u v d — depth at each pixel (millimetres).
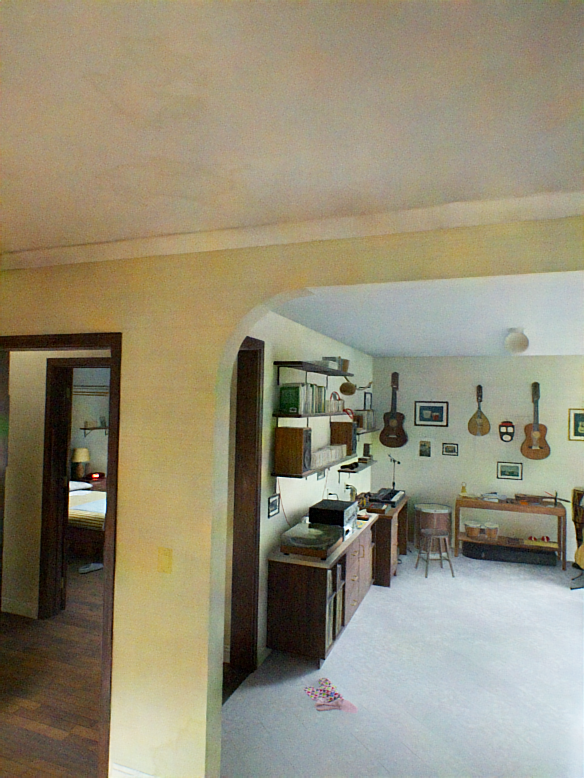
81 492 7218
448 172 1653
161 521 2394
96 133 1460
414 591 5074
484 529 6320
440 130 1401
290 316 3922
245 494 3529
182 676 2331
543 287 2778
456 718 3032
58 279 2659
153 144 1516
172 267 2412
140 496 2440
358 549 4427
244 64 1145
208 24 1026
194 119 1375
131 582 2444
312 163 1613
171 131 1440
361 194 1843
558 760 2692
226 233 2259
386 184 1754
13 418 4422
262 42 1073
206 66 1155
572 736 2891
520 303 3223
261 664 3600
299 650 3589
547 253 1845
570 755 2733
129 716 2427
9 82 1231
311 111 1324
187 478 2350
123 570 2462
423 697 3241
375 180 1725
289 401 3735
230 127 1411
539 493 6361
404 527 6289
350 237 2107
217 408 2340
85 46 1098
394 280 2038
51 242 2508
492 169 1625
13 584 4368
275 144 1499
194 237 2321
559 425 6303
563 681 3470
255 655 3521
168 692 2354
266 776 2528
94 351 4129
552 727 2968
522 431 6449
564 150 1494
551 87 1201
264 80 1201
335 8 976
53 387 4275
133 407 2468
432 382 6857
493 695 3282
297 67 1151
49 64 1161
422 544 5733
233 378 3676
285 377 4011
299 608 3597
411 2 957
